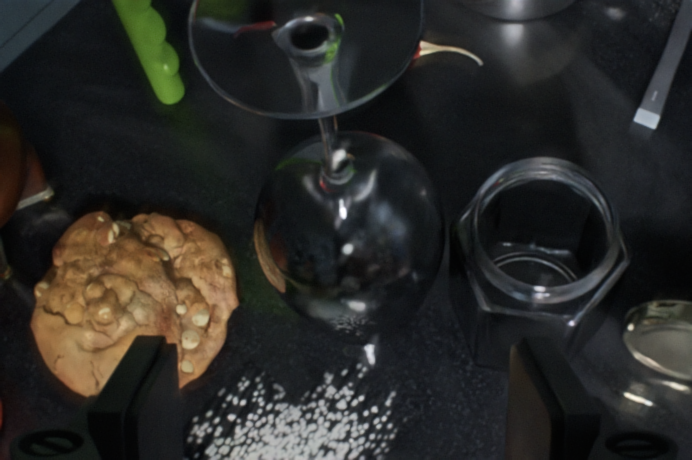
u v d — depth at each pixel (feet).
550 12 1.796
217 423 1.544
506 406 1.516
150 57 1.657
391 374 1.554
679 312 1.343
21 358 1.617
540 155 1.692
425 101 1.756
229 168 1.733
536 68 1.766
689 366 1.442
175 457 0.570
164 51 1.661
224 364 1.584
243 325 1.610
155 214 1.657
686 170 1.656
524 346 0.571
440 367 1.552
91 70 1.850
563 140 1.700
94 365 1.507
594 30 1.790
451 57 1.790
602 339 1.546
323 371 1.566
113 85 1.831
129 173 1.747
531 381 0.517
